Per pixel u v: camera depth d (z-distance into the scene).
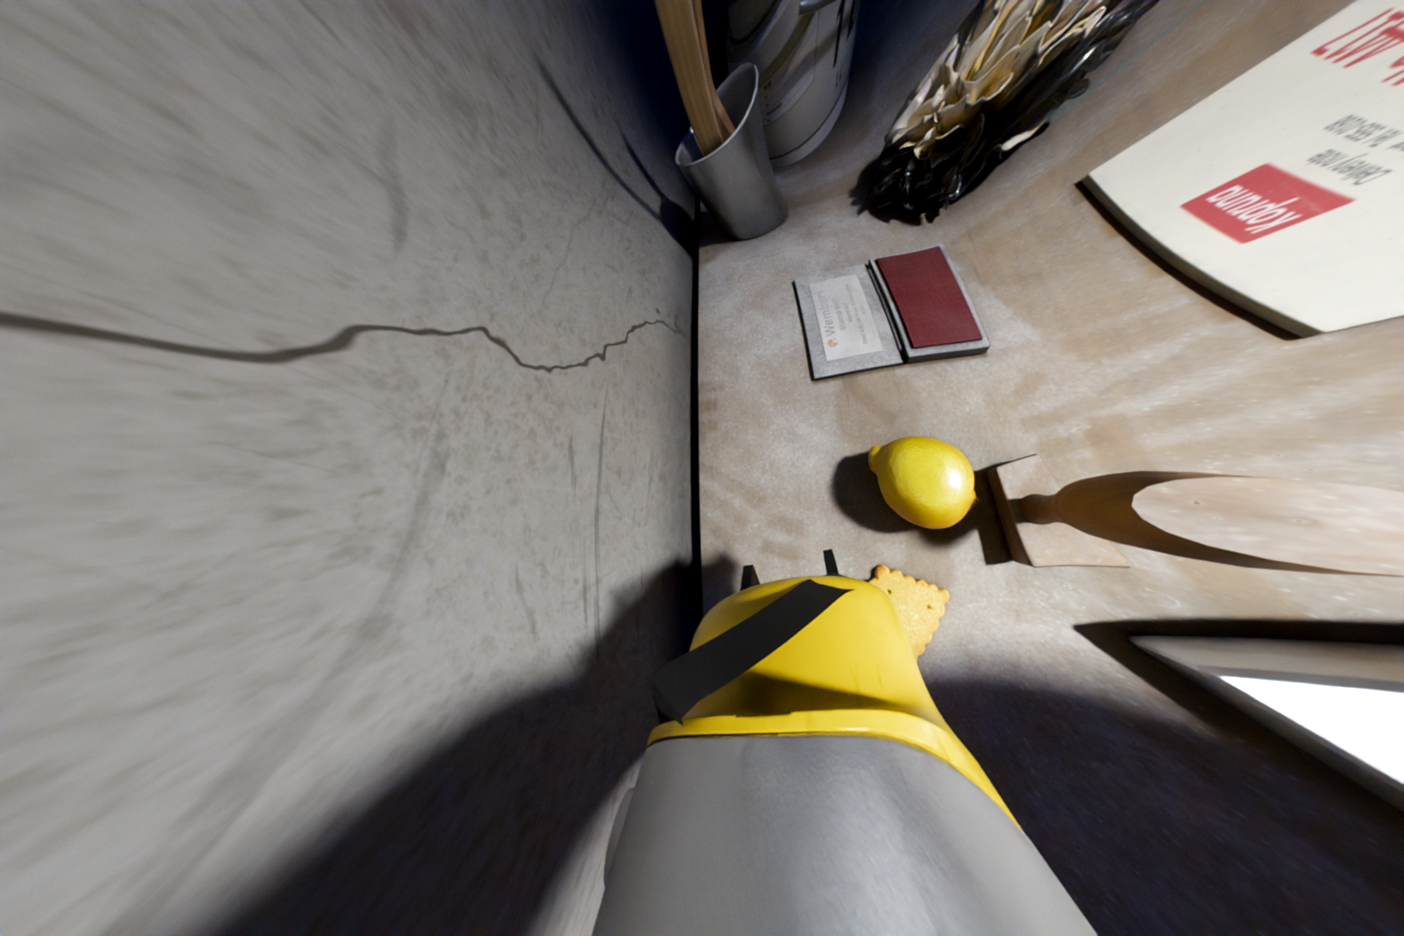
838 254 0.229
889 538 0.176
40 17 0.069
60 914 0.060
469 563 0.099
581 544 0.160
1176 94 0.152
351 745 0.072
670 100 0.354
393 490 0.079
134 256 0.065
